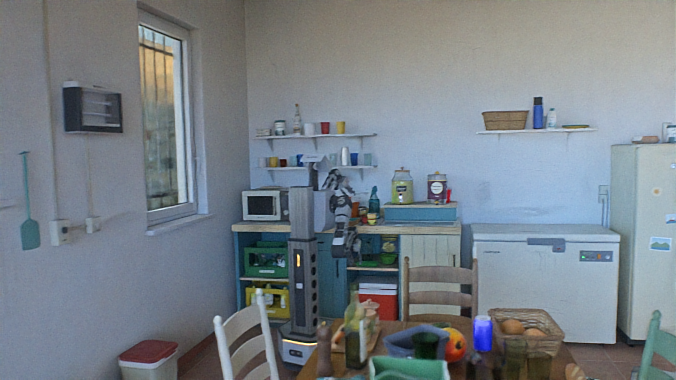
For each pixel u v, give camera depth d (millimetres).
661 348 1567
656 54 3802
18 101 2108
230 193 4238
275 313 4204
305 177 4544
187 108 3683
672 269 3337
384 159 4367
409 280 2574
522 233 3593
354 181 4444
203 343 3735
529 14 3992
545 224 3973
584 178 4008
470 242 4042
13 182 2084
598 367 3237
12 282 2073
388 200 4391
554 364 1630
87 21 2526
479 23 4087
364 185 4427
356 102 4378
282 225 4016
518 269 3611
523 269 3603
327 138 4466
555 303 3572
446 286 3769
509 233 3612
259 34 4524
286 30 4463
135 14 2928
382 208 4387
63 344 2355
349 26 4333
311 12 4398
